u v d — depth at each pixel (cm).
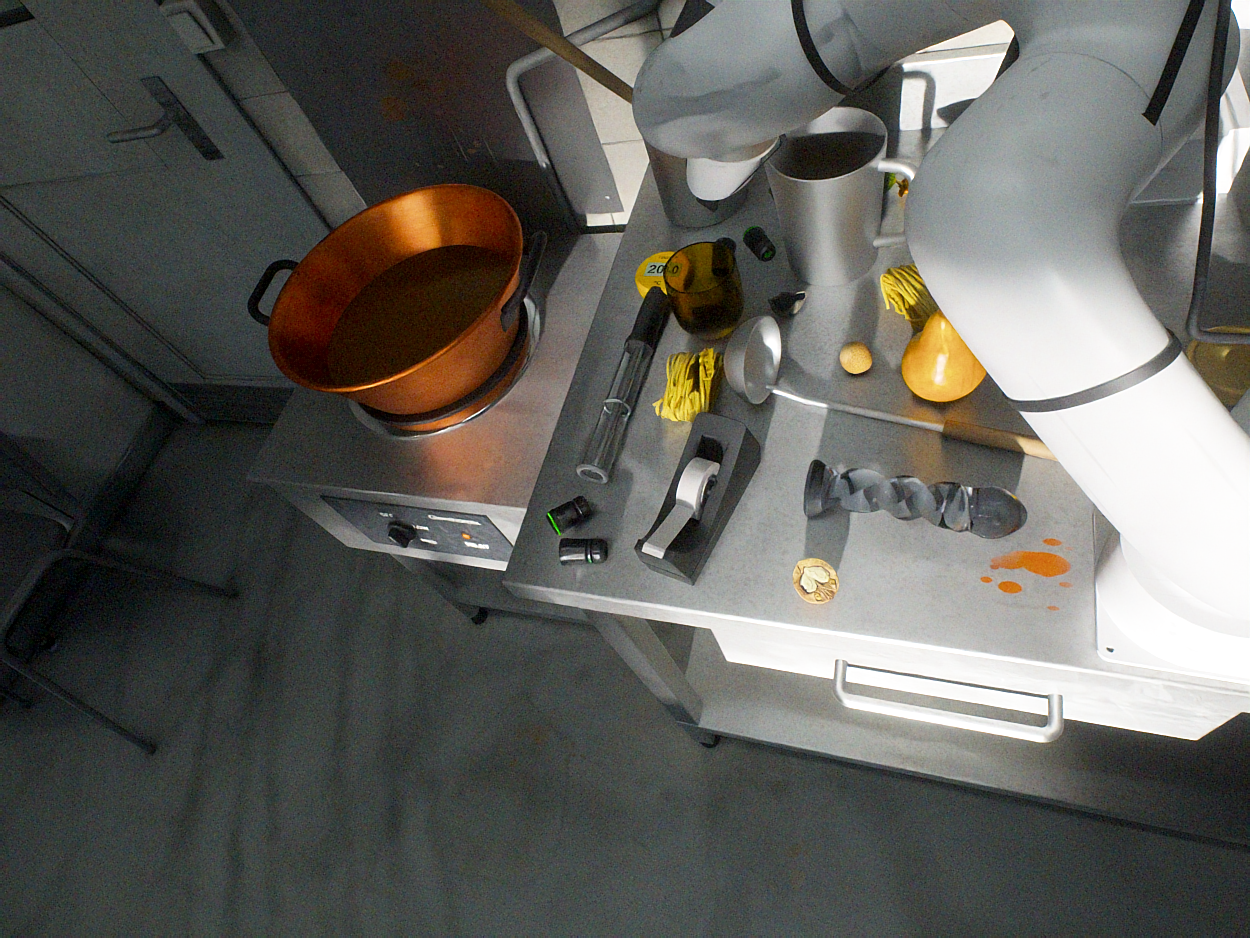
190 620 197.0
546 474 79.0
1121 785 102.7
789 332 79.7
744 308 83.4
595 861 136.1
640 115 48.7
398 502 108.0
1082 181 27.7
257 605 193.0
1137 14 28.9
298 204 135.2
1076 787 104.1
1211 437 28.6
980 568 60.5
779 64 37.6
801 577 63.5
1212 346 54.5
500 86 103.9
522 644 164.5
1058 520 60.7
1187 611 47.7
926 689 71.1
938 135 89.4
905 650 60.1
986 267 29.5
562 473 78.4
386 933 139.8
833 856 125.4
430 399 102.0
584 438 80.1
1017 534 61.0
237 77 115.0
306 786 161.1
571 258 118.8
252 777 166.2
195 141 129.4
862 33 37.2
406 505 108.2
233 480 222.0
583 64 78.4
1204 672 51.4
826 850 126.2
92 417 220.6
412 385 96.2
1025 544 60.4
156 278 175.8
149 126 121.6
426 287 113.9
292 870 151.8
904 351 68.8
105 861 165.5
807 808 130.6
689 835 133.8
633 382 82.3
